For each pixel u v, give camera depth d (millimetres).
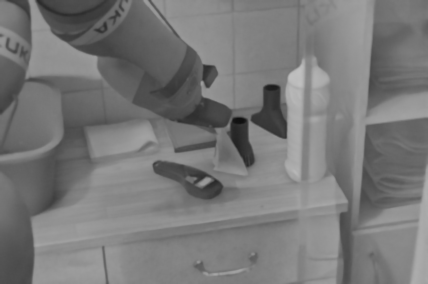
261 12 1887
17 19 1044
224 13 1870
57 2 1195
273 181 1716
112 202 1656
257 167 1762
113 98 1910
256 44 1923
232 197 1666
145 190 1691
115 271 1629
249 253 1682
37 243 1545
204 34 1882
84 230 1578
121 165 1772
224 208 1635
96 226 1588
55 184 1712
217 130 1654
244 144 1745
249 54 1932
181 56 1362
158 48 1324
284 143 1845
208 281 1694
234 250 1669
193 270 1671
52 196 1642
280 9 1894
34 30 1791
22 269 1001
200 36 1882
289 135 1676
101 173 1746
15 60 1039
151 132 1853
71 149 1830
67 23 1224
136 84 1387
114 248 1602
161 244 1622
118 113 1932
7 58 1027
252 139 1861
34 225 1592
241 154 1746
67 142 1856
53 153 1578
